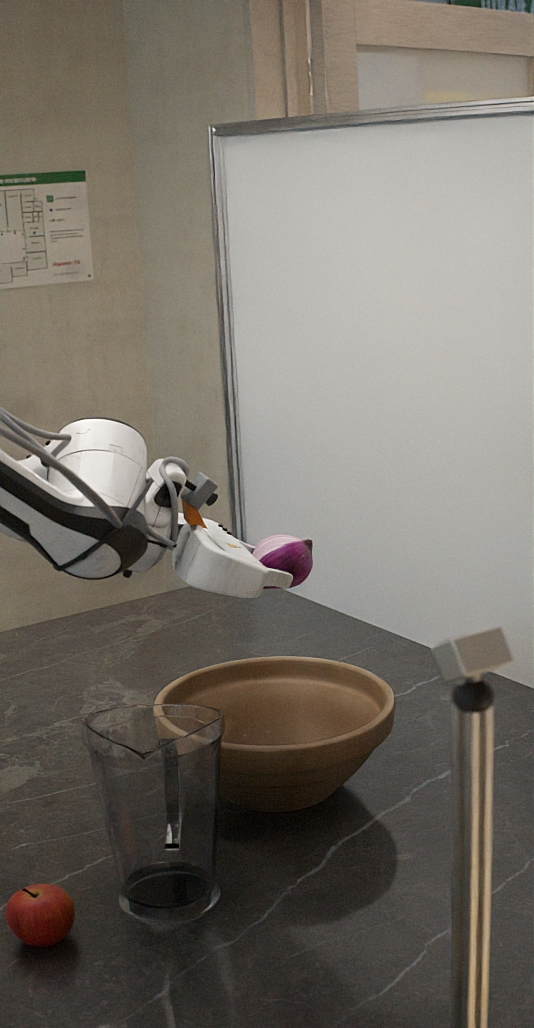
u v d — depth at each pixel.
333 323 2.049
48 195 3.146
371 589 2.116
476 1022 0.931
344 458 2.101
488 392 1.794
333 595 2.208
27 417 3.249
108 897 1.350
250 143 2.127
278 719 1.668
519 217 1.674
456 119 1.726
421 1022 1.120
